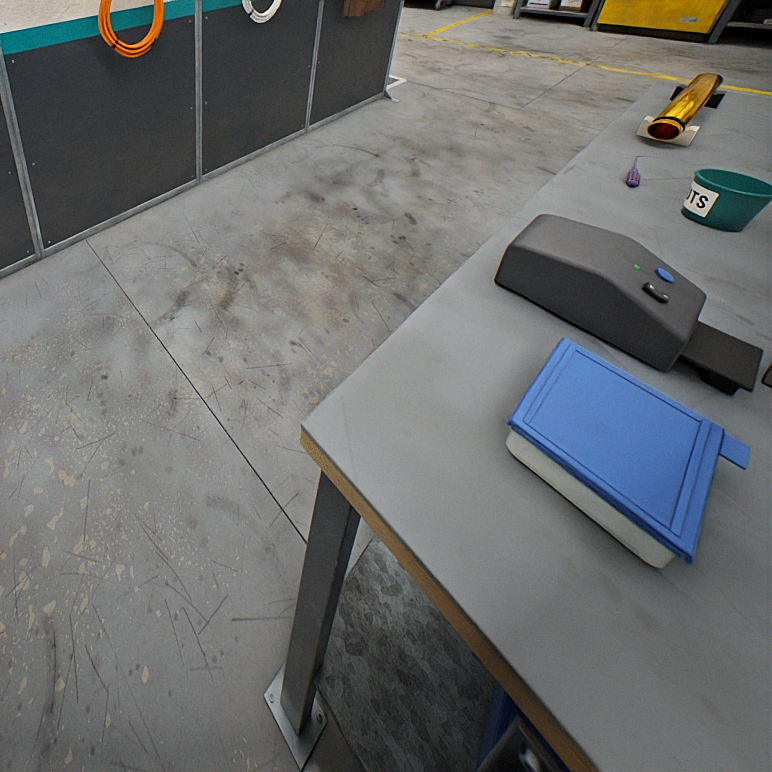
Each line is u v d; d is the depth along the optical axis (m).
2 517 1.071
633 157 0.895
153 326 1.529
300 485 1.090
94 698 0.831
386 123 2.815
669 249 0.670
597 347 0.535
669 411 0.428
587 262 0.537
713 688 0.324
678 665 0.331
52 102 1.644
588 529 0.390
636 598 0.357
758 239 0.683
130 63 1.791
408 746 0.637
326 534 0.526
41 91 1.603
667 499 0.371
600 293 0.525
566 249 0.562
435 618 0.733
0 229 1.698
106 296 1.663
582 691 0.320
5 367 1.424
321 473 0.500
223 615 0.907
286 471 1.118
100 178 1.903
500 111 2.871
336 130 2.769
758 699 0.322
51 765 0.778
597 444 0.404
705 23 3.747
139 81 1.849
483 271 0.647
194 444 1.185
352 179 2.267
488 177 2.213
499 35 4.393
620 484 0.379
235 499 1.072
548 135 2.556
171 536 1.018
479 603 0.353
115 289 1.692
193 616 0.908
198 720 0.804
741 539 0.387
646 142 0.943
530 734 0.329
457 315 0.582
